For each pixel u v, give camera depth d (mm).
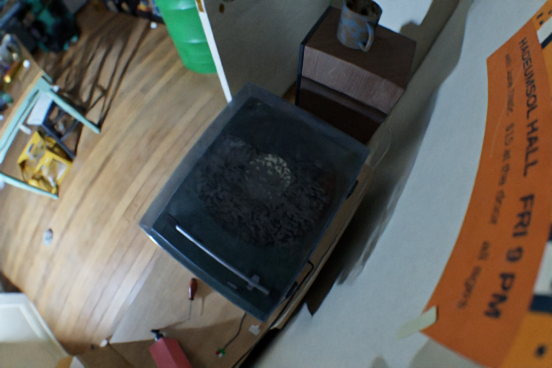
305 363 357
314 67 515
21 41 1563
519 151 159
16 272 1124
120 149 1434
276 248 439
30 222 1262
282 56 1193
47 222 1270
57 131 1371
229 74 885
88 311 1104
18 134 1517
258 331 669
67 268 1181
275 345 643
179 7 1035
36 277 1135
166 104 1530
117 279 1184
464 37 496
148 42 1742
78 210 1305
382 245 417
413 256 283
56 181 1345
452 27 703
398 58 462
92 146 1446
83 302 1120
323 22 492
